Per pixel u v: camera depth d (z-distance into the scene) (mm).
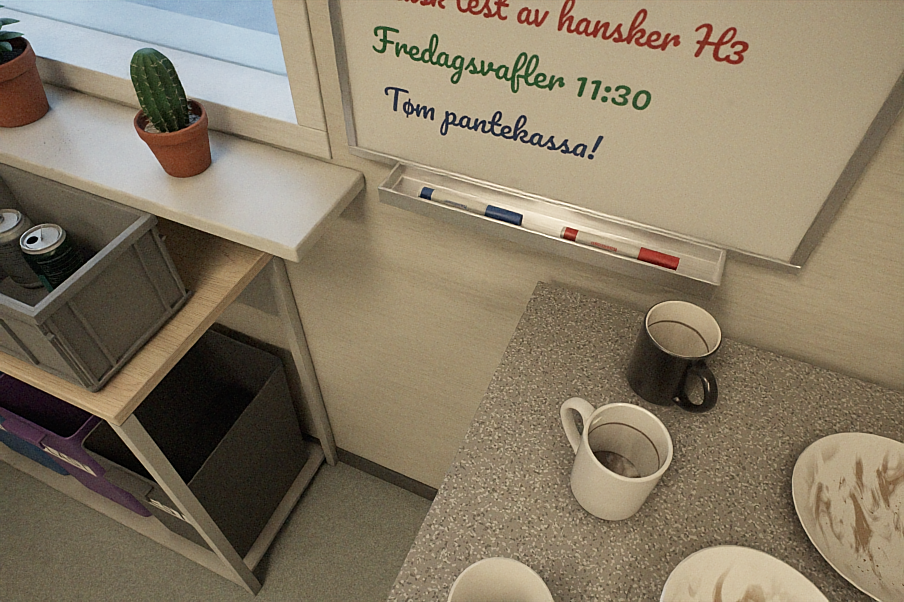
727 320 748
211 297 936
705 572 527
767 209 609
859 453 627
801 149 554
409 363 1134
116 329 817
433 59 647
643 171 637
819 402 683
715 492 613
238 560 1260
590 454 536
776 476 624
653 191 648
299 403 1481
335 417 1451
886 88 493
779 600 519
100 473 1267
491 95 648
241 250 1005
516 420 668
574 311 772
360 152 781
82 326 763
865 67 489
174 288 896
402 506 1542
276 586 1415
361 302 1057
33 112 896
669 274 638
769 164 576
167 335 887
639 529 588
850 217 594
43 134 884
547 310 773
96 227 880
